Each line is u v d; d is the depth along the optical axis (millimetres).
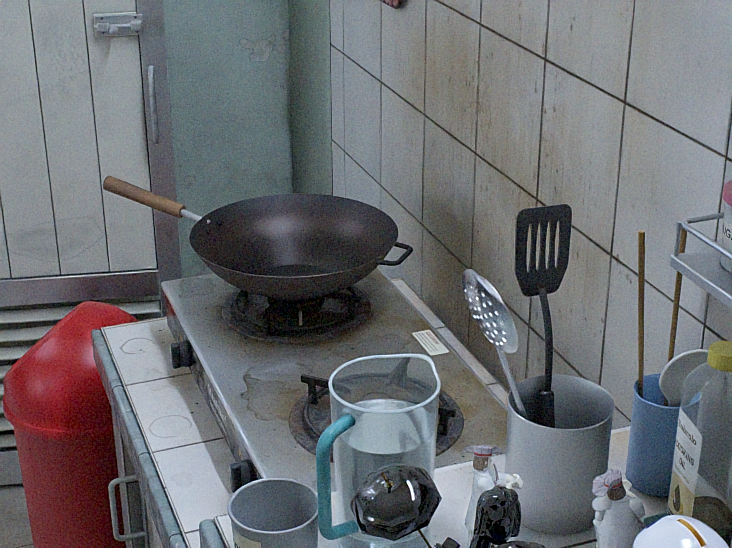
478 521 1067
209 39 2718
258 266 1999
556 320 1755
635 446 1414
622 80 1496
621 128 1512
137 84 2497
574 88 1607
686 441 1276
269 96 2820
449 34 1947
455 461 1597
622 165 1525
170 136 2545
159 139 2544
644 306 1528
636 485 1429
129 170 2570
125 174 2572
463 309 2060
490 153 1873
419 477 1040
